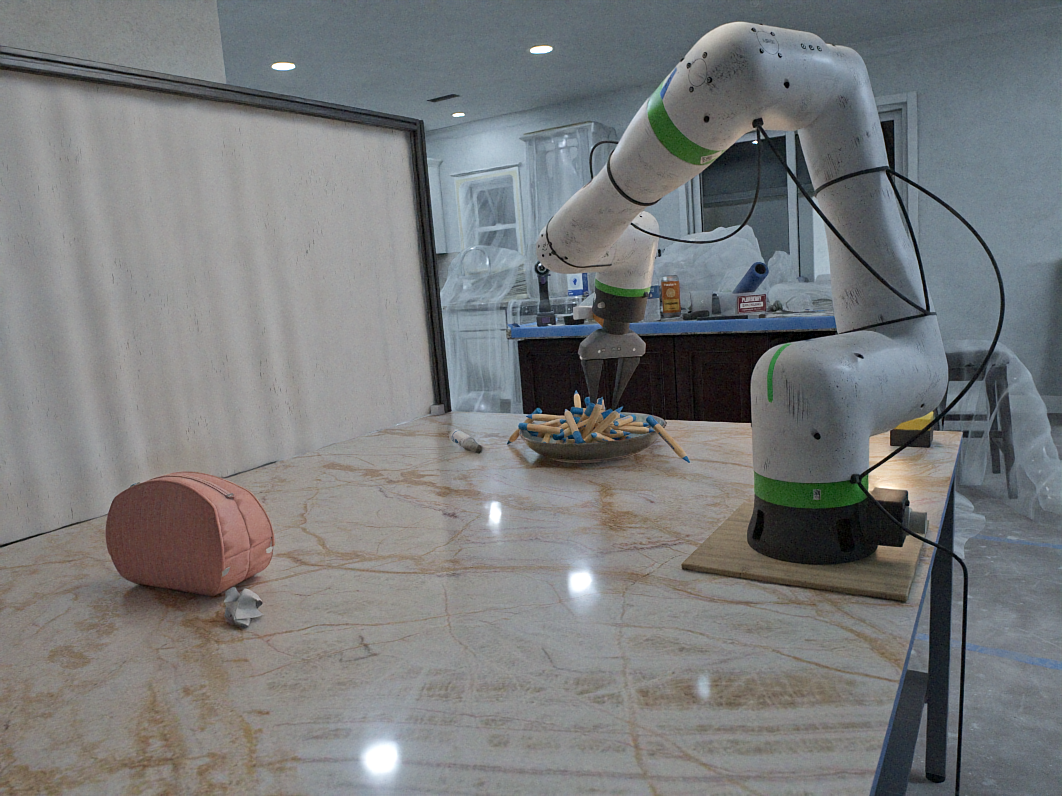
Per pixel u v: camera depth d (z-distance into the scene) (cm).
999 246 461.8
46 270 124.5
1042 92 435.5
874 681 62.9
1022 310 461.7
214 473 153.7
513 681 68.0
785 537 87.6
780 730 57.5
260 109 160.1
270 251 164.1
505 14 376.5
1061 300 450.0
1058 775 150.6
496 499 124.6
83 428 130.2
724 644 71.4
